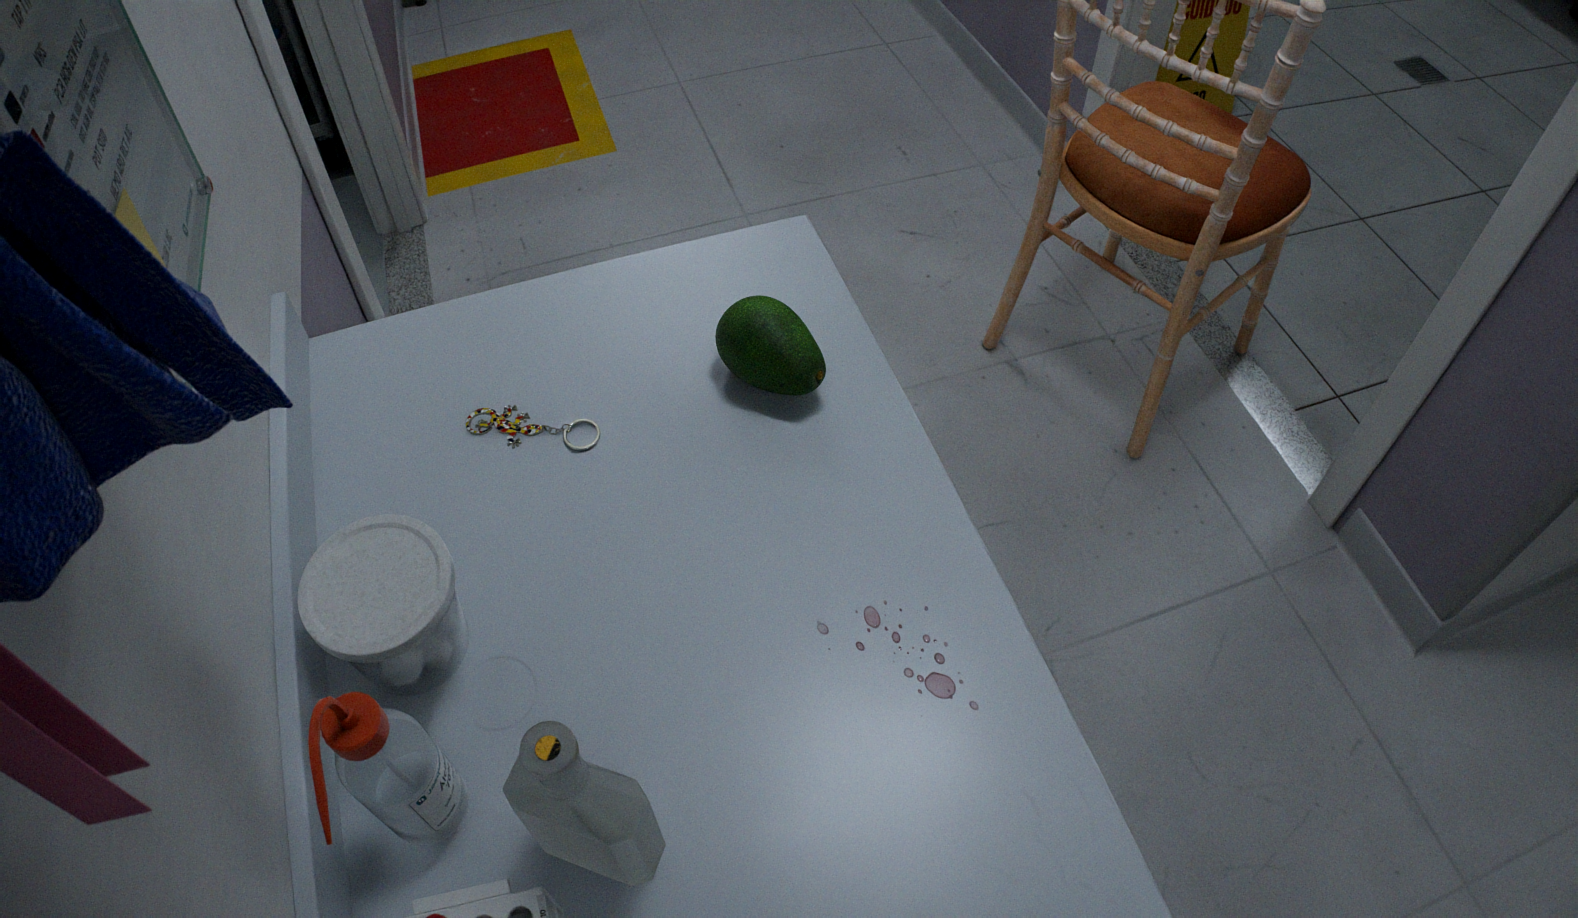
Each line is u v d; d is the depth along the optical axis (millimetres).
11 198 286
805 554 729
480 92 2617
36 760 266
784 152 2400
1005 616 694
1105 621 1627
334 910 549
